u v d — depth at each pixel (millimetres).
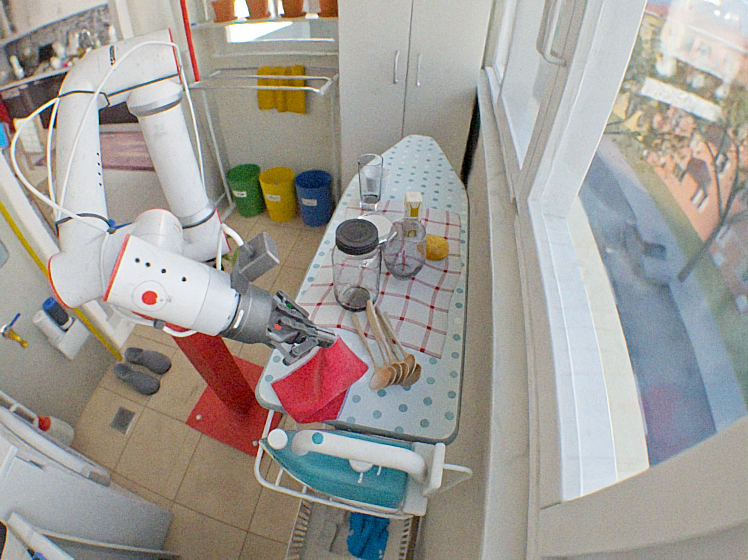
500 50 1412
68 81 434
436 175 1068
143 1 1182
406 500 447
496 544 319
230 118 2077
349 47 1322
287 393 571
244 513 1114
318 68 1715
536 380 427
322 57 1710
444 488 549
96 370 1393
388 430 543
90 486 671
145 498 1094
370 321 655
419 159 1134
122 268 304
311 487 482
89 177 413
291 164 2263
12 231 891
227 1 1411
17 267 933
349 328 676
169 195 686
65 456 693
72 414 1234
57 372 1154
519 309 551
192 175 686
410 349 650
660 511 150
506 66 957
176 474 1183
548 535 274
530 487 345
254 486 1190
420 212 810
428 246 796
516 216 665
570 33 425
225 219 2272
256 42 1723
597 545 197
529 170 617
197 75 333
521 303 559
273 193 2078
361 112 1534
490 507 349
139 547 842
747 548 93
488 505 351
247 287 398
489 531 330
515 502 351
